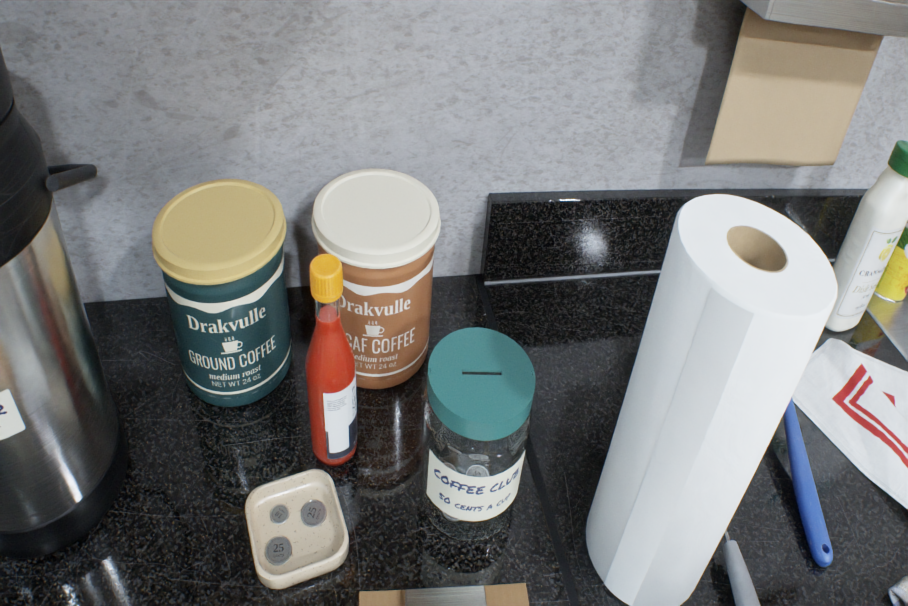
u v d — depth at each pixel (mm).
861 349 806
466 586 517
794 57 697
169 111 618
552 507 596
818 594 553
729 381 386
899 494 633
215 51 598
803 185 876
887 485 642
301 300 751
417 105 682
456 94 685
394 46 640
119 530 522
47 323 422
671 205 811
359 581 524
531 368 518
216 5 575
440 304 773
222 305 559
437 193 747
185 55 592
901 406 736
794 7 588
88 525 508
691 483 438
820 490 637
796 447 638
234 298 562
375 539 552
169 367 656
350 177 654
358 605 509
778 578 562
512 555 557
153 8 561
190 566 511
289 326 662
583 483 618
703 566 507
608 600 535
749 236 419
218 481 571
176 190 665
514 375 511
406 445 626
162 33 575
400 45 641
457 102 691
